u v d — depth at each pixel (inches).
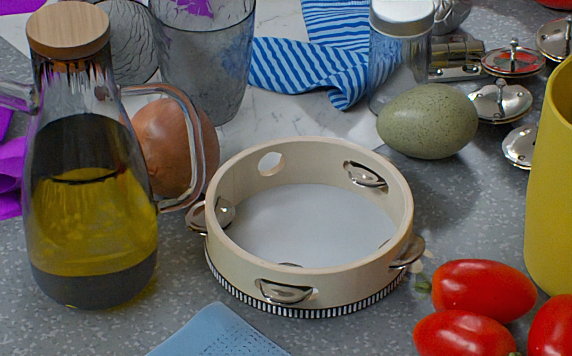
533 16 51.17
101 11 35.91
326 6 51.46
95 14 35.81
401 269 40.74
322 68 48.41
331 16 50.48
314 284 38.91
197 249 41.87
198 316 39.03
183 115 41.98
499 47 49.72
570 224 38.12
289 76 48.17
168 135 41.65
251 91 47.67
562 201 37.97
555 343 36.79
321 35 49.91
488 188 44.00
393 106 44.11
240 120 46.48
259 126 46.24
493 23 50.84
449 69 48.39
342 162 43.22
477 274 38.51
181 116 41.94
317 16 50.67
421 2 44.59
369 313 39.91
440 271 38.91
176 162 41.75
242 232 42.35
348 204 43.34
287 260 41.47
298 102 47.22
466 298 38.38
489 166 44.81
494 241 42.18
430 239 42.23
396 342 39.08
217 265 40.51
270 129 46.12
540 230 39.27
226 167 41.97
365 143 45.59
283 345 38.97
